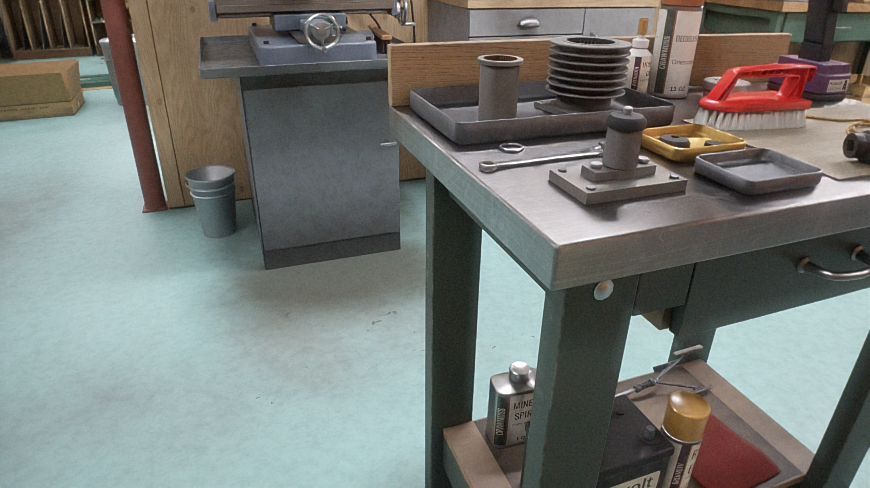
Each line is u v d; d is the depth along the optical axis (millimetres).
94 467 1295
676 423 911
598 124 751
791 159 627
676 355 1202
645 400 1210
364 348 1713
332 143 1986
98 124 3848
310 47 1818
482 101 761
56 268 2106
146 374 1589
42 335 1737
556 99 878
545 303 604
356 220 2145
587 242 477
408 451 1362
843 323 1853
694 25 899
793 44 3455
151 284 2017
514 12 2253
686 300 635
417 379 1593
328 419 1451
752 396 1540
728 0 2895
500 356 1688
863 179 621
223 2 1830
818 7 951
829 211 575
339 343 1733
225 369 1616
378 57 2042
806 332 1807
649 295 607
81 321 1808
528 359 1677
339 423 1439
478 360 1670
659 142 671
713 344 1748
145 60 2298
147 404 1484
